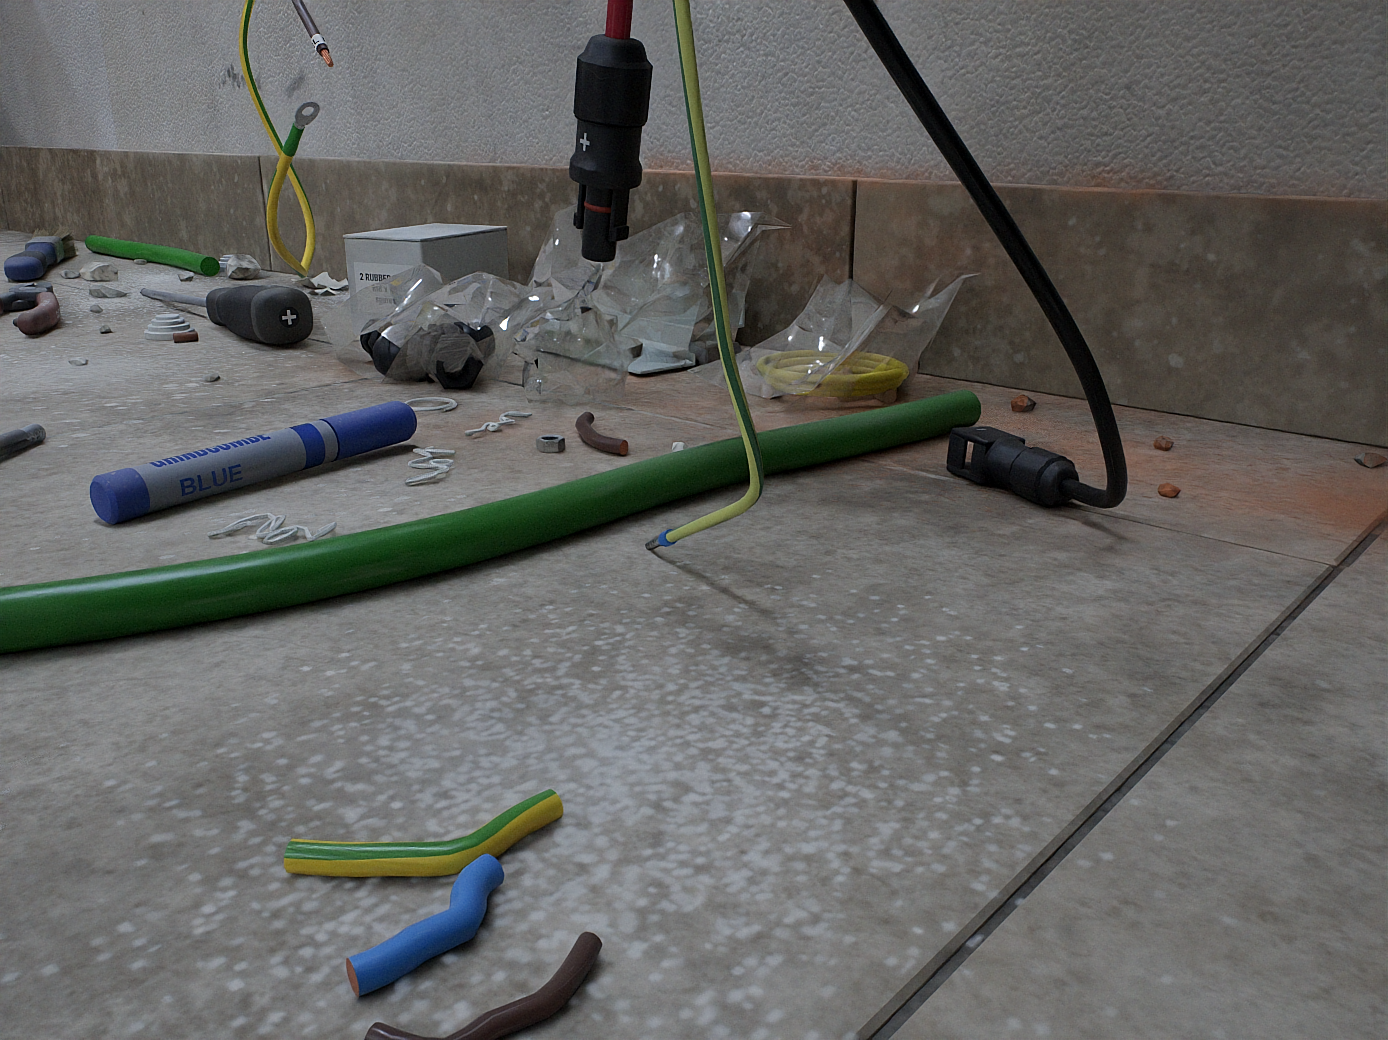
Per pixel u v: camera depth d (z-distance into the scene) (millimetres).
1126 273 531
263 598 310
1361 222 464
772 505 407
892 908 199
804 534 378
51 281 966
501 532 349
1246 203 491
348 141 924
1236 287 502
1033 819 224
